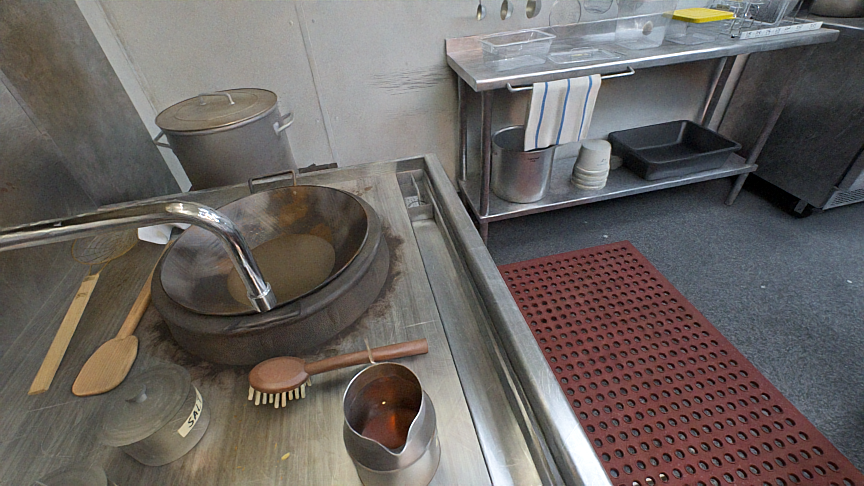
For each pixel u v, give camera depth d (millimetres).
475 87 1397
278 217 933
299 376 581
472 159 2082
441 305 828
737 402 1290
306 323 652
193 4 1411
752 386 1328
